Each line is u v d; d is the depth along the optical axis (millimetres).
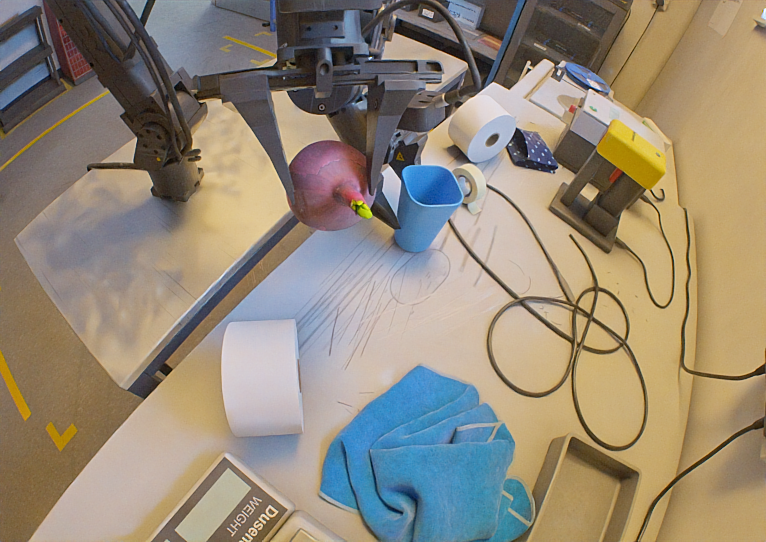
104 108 1824
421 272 433
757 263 380
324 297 394
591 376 394
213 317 1266
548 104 801
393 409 332
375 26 277
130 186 392
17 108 1668
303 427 292
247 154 450
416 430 324
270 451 300
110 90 259
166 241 360
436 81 228
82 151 1600
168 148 313
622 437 355
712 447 306
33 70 1702
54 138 1628
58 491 791
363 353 368
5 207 1313
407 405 337
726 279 454
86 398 999
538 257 481
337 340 371
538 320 425
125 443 272
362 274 418
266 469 291
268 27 2670
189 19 2681
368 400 342
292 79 208
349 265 422
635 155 399
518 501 302
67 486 815
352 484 287
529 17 1519
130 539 225
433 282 429
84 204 366
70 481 828
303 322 375
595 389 385
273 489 259
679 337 453
